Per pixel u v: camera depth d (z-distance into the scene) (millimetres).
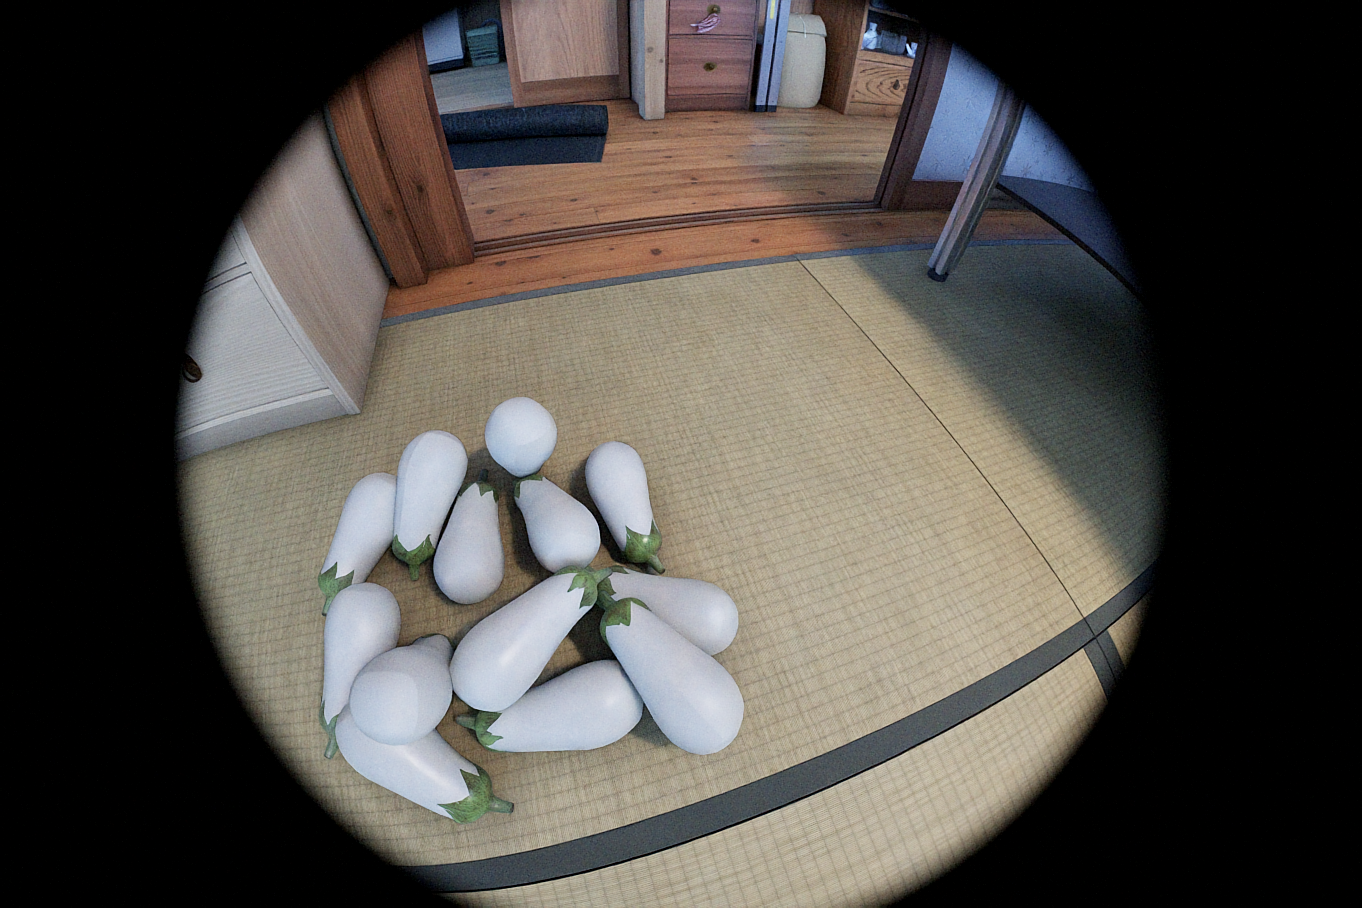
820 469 607
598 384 698
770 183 1229
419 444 477
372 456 601
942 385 721
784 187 1215
